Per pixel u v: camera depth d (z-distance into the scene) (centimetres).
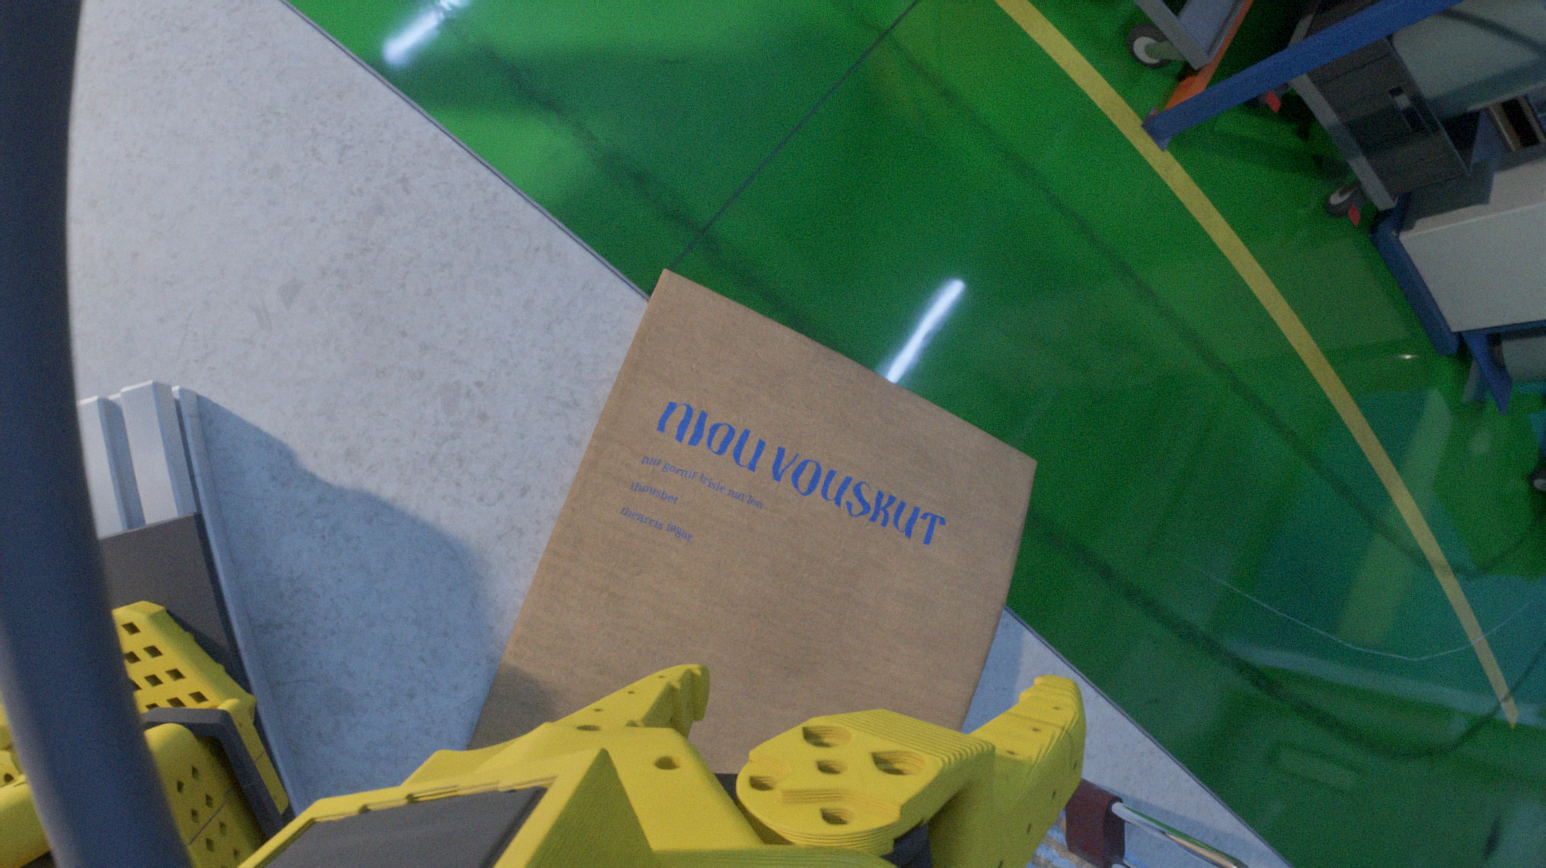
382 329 30.2
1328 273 150.6
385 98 30.2
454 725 30.6
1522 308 135.1
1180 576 135.9
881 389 35.7
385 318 30.3
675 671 15.1
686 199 113.3
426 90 103.8
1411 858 163.2
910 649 35.1
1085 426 130.3
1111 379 132.1
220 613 24.3
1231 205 142.2
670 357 32.7
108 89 26.9
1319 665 147.9
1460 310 151.2
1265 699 142.9
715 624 32.9
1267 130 146.8
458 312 31.0
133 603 23.4
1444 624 164.1
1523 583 179.6
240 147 28.6
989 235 126.1
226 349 28.5
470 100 105.4
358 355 30.0
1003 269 126.7
